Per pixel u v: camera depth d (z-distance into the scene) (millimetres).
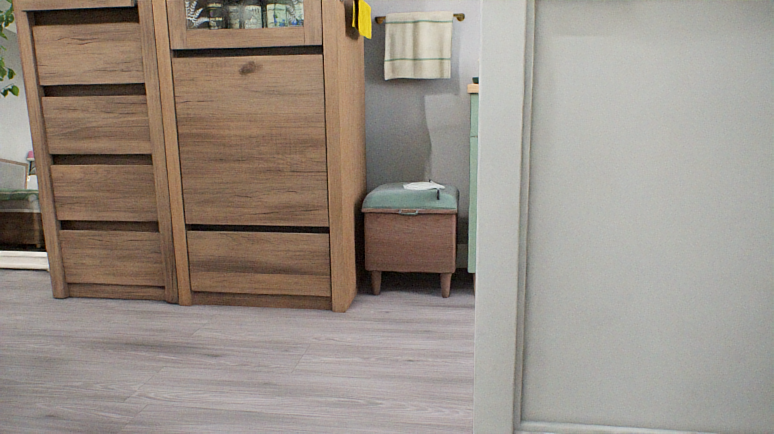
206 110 1865
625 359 1040
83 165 2010
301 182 1865
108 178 1995
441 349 1637
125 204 2006
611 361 1044
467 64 2277
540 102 973
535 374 1071
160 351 1651
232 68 1823
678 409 1043
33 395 1411
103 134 1965
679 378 1031
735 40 909
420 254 2018
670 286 1001
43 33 1924
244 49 1848
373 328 1796
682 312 1007
